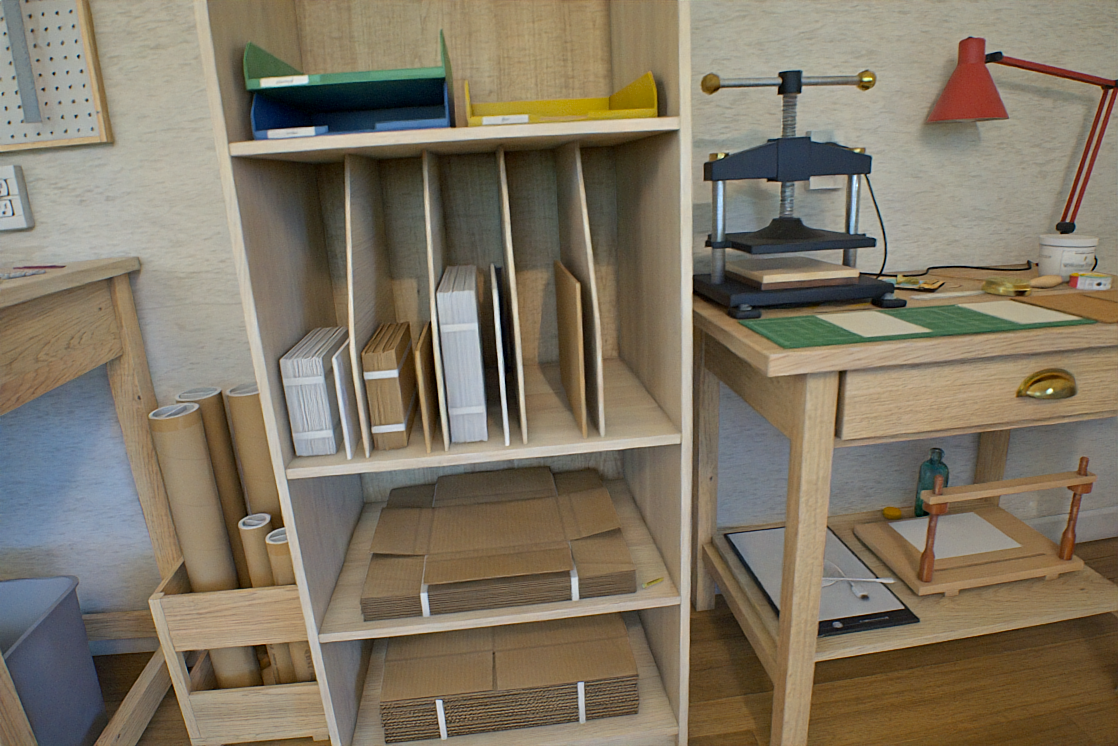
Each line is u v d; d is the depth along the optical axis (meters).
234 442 1.371
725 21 1.244
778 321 1.000
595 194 1.293
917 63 1.301
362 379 0.940
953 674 1.274
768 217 1.357
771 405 1.037
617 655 1.167
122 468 1.361
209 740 1.192
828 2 1.252
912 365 0.896
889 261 1.410
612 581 1.051
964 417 0.927
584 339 1.063
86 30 1.111
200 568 1.176
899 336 0.878
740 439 1.489
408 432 1.003
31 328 0.965
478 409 0.964
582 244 0.997
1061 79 1.338
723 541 1.448
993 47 1.306
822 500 0.939
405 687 1.118
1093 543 1.661
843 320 0.981
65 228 1.221
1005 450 1.499
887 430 0.919
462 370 0.947
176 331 1.297
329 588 1.087
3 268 1.201
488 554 1.111
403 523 1.219
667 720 1.137
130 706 1.138
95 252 1.239
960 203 1.391
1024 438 1.572
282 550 1.132
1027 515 1.637
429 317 1.326
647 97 0.916
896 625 1.138
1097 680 1.217
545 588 1.042
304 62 1.175
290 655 1.274
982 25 1.292
